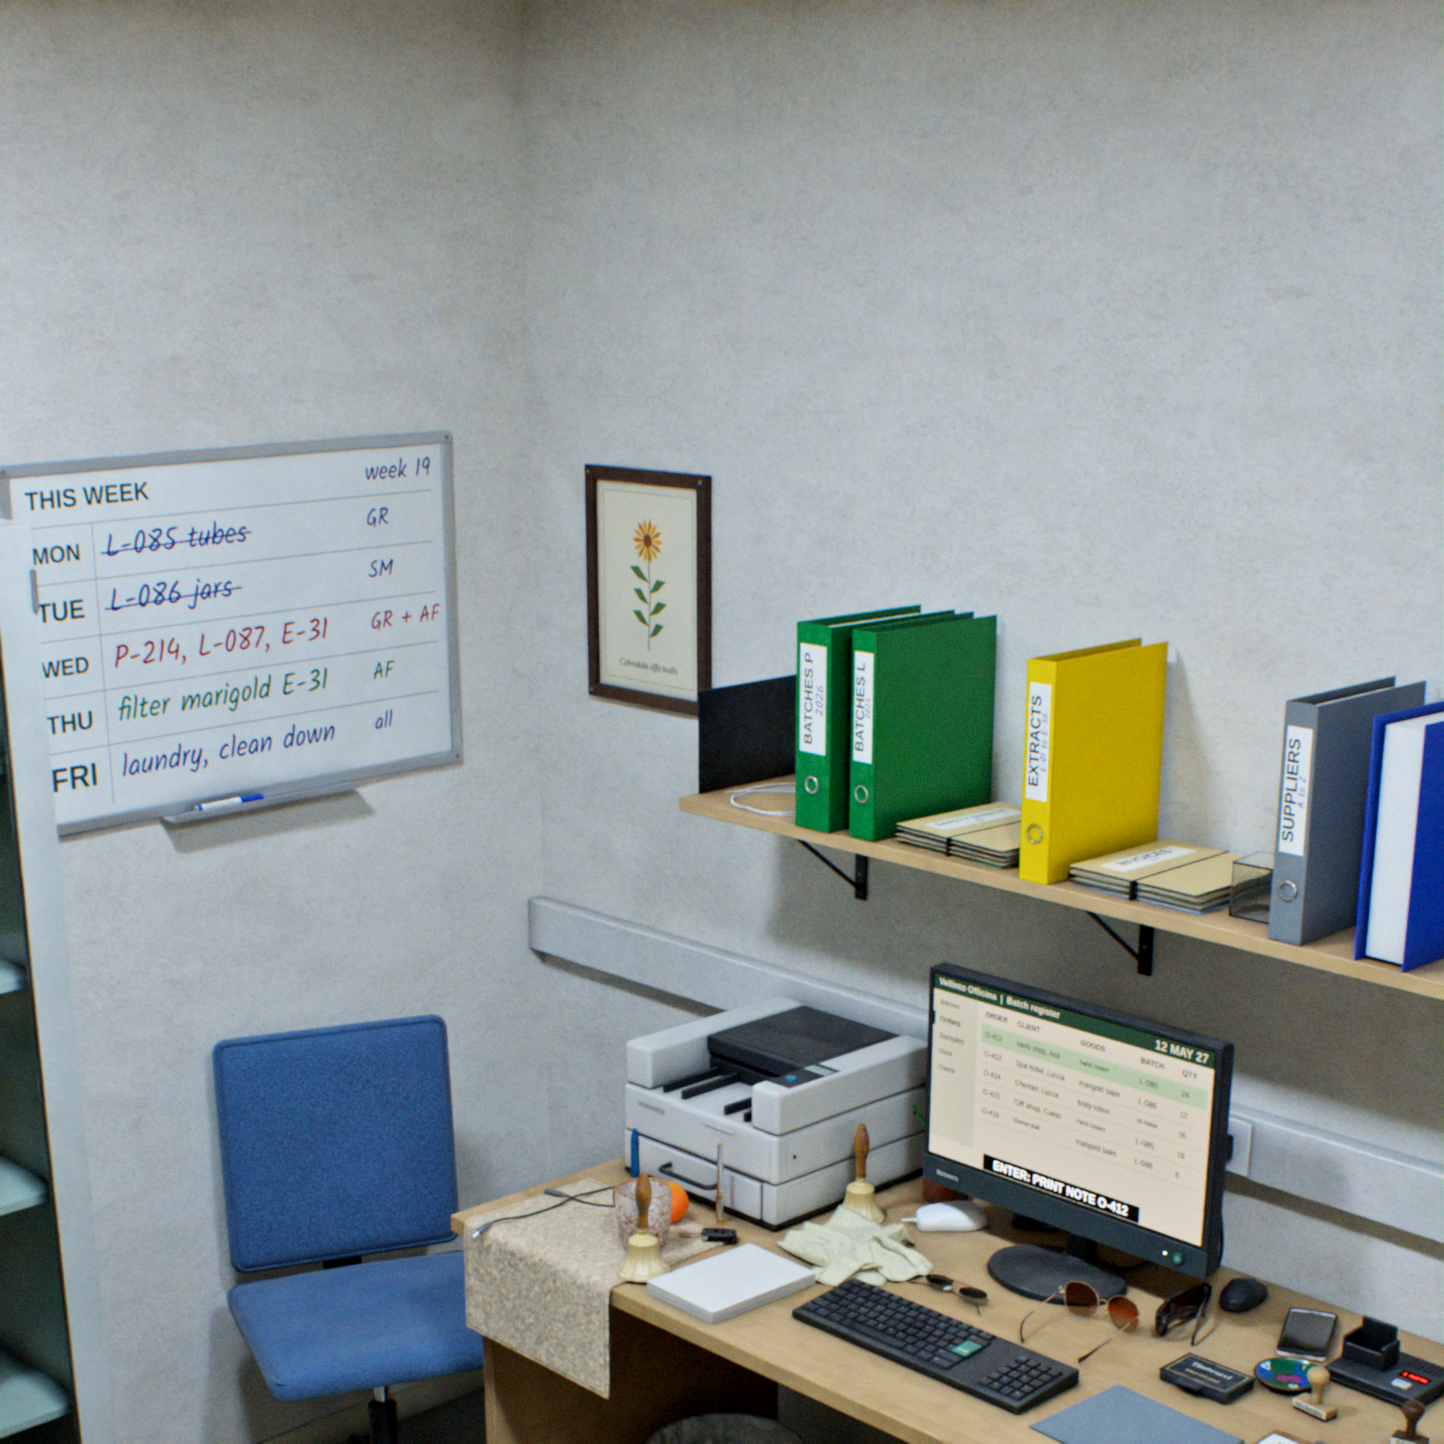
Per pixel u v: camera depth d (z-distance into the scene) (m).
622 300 4.102
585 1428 4.102
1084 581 3.533
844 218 3.695
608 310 4.133
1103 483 3.463
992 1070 3.577
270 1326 4.075
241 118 3.779
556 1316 3.655
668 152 3.935
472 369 4.231
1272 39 3.080
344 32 3.869
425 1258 4.346
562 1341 3.658
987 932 3.845
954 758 3.662
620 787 4.419
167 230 3.740
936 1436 3.117
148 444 3.816
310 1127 4.229
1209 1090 3.288
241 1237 4.234
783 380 3.874
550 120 4.122
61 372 3.676
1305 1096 3.467
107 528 3.792
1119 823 3.444
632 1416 4.180
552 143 4.132
